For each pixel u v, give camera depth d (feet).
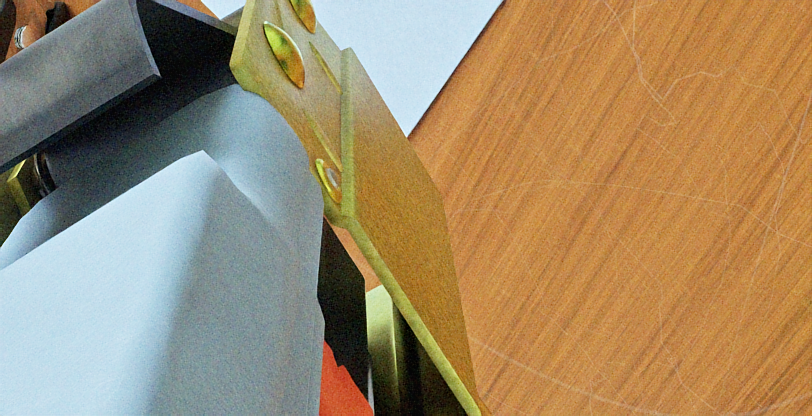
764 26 0.633
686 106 0.673
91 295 0.228
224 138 0.308
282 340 0.245
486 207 0.768
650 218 0.708
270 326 0.242
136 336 0.199
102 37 0.293
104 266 0.235
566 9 0.693
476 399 0.384
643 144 0.695
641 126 0.692
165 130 0.339
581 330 0.760
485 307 0.794
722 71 0.654
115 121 0.381
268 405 0.224
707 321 0.709
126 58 0.289
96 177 0.341
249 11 0.377
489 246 0.776
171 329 0.207
